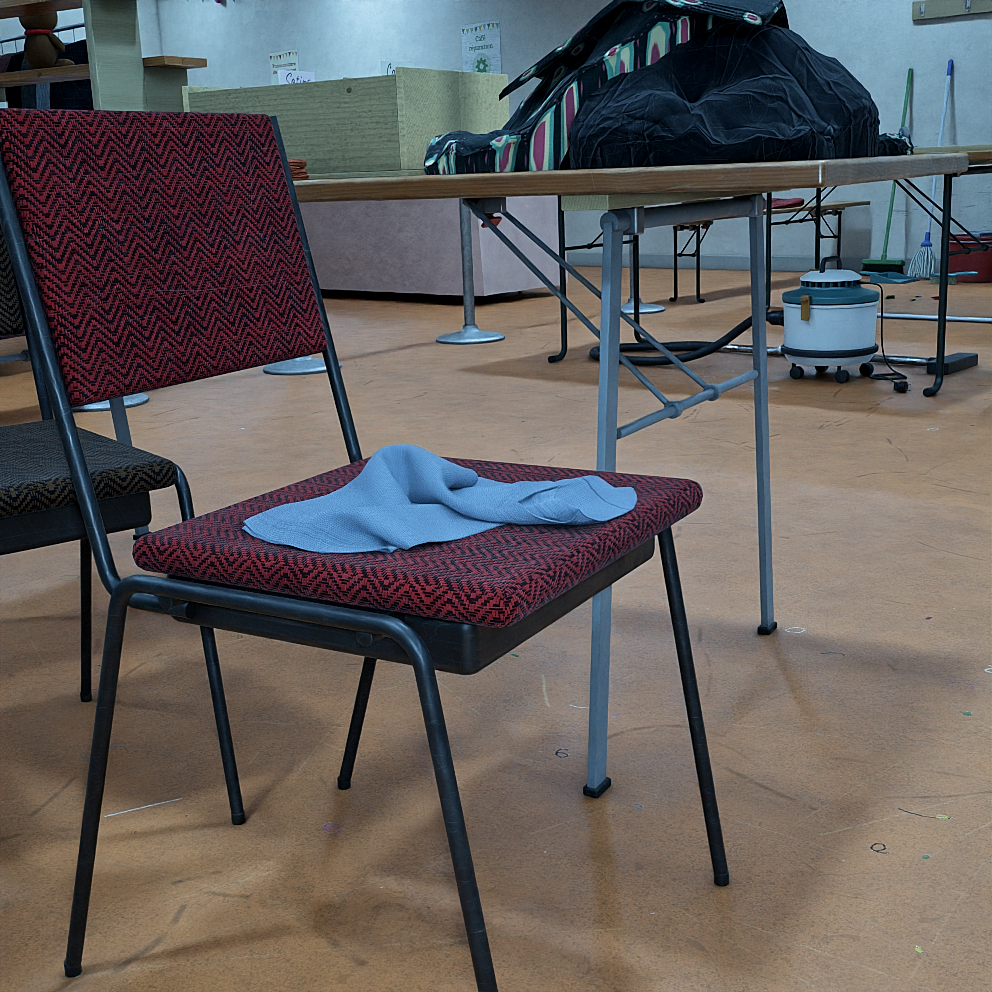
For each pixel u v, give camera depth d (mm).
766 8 1527
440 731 987
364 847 1528
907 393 4259
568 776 1684
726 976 1259
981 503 2901
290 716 1908
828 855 1469
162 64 2286
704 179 1360
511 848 1512
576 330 6239
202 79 12975
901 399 4160
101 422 4334
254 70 12407
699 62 1545
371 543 1099
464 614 987
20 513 1384
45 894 1454
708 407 4159
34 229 1157
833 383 4502
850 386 4430
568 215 10198
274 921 1383
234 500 3206
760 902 1381
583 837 1530
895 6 8118
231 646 2204
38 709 1971
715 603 2318
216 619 1153
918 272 8004
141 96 2310
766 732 1789
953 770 1658
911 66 8126
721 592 2376
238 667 2108
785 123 1443
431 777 1697
